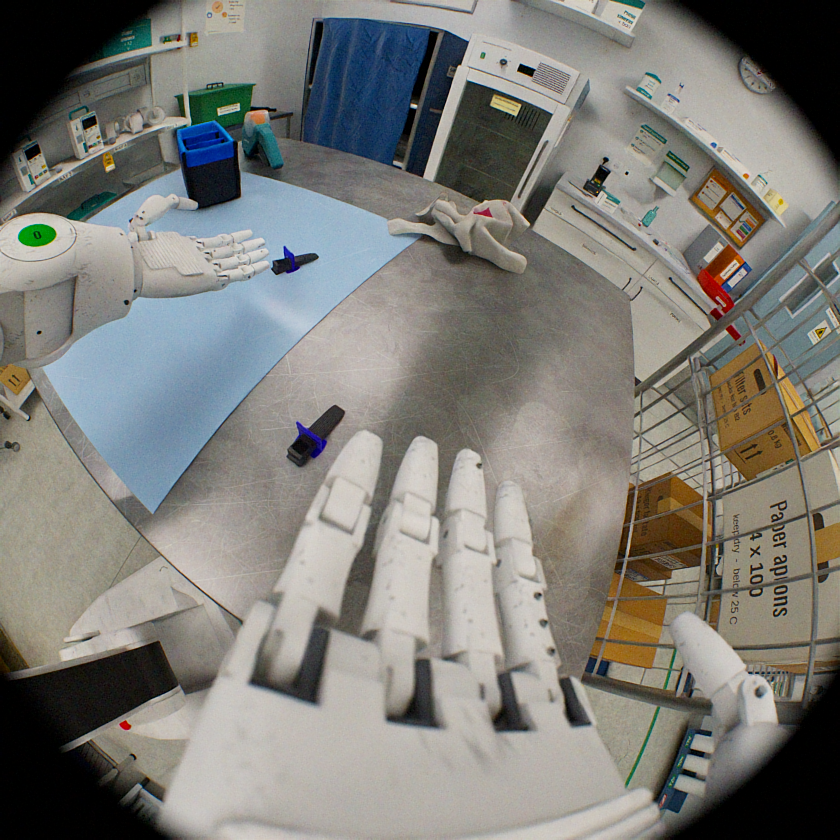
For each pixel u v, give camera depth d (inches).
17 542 23.59
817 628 4.70
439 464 12.84
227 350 12.67
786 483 10.40
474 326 17.23
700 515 31.22
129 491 8.84
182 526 9.05
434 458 4.17
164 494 9.26
